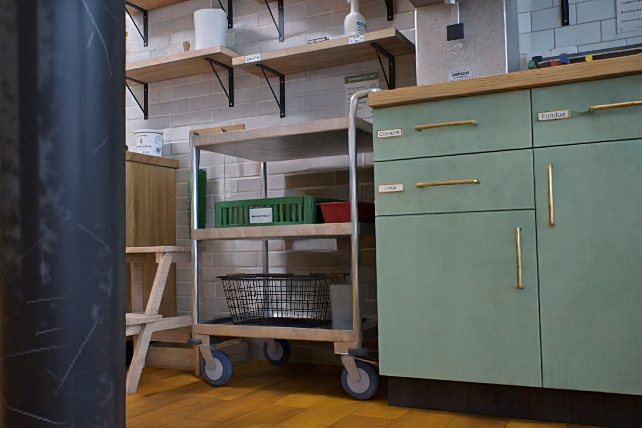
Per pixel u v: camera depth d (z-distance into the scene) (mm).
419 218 1783
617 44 2119
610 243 1557
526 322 1640
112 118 108
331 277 2187
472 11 2047
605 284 1559
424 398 1822
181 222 2935
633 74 1553
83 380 107
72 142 102
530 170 1651
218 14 2703
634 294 1529
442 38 2089
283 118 2706
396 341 1799
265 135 2096
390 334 1808
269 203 2193
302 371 2428
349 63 2563
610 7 2134
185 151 2941
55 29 99
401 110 1821
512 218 1667
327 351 2566
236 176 2805
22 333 104
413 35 2453
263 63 2539
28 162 101
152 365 2593
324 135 2068
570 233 1600
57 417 104
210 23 2699
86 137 104
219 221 2286
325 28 2631
